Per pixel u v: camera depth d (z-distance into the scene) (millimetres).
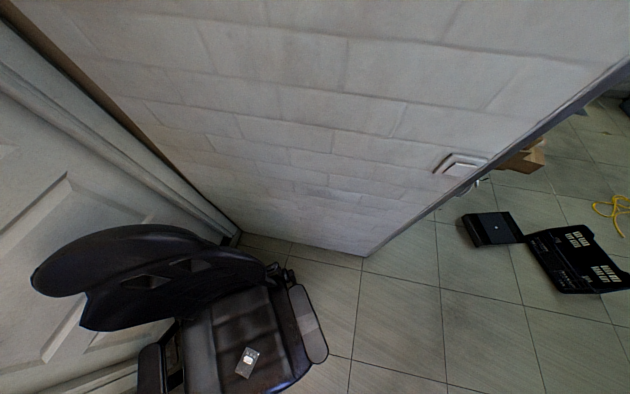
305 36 302
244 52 342
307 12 275
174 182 854
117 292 510
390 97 360
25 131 475
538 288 1489
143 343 969
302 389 1175
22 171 483
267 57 341
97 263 392
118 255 398
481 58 282
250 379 826
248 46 332
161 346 741
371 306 1404
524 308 1419
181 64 387
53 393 611
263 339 899
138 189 777
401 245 1634
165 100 483
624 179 2039
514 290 1478
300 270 1518
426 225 1730
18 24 391
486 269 1551
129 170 691
